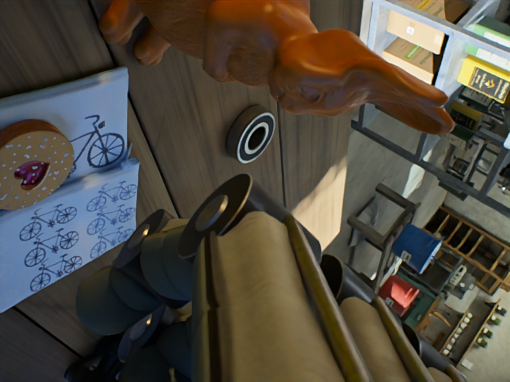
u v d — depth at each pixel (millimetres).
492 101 2626
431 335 7886
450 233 8813
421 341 78
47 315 495
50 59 348
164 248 76
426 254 4111
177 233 73
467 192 2709
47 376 552
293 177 797
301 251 56
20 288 420
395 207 5646
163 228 86
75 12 344
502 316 7979
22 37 323
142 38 396
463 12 2313
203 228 65
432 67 2511
